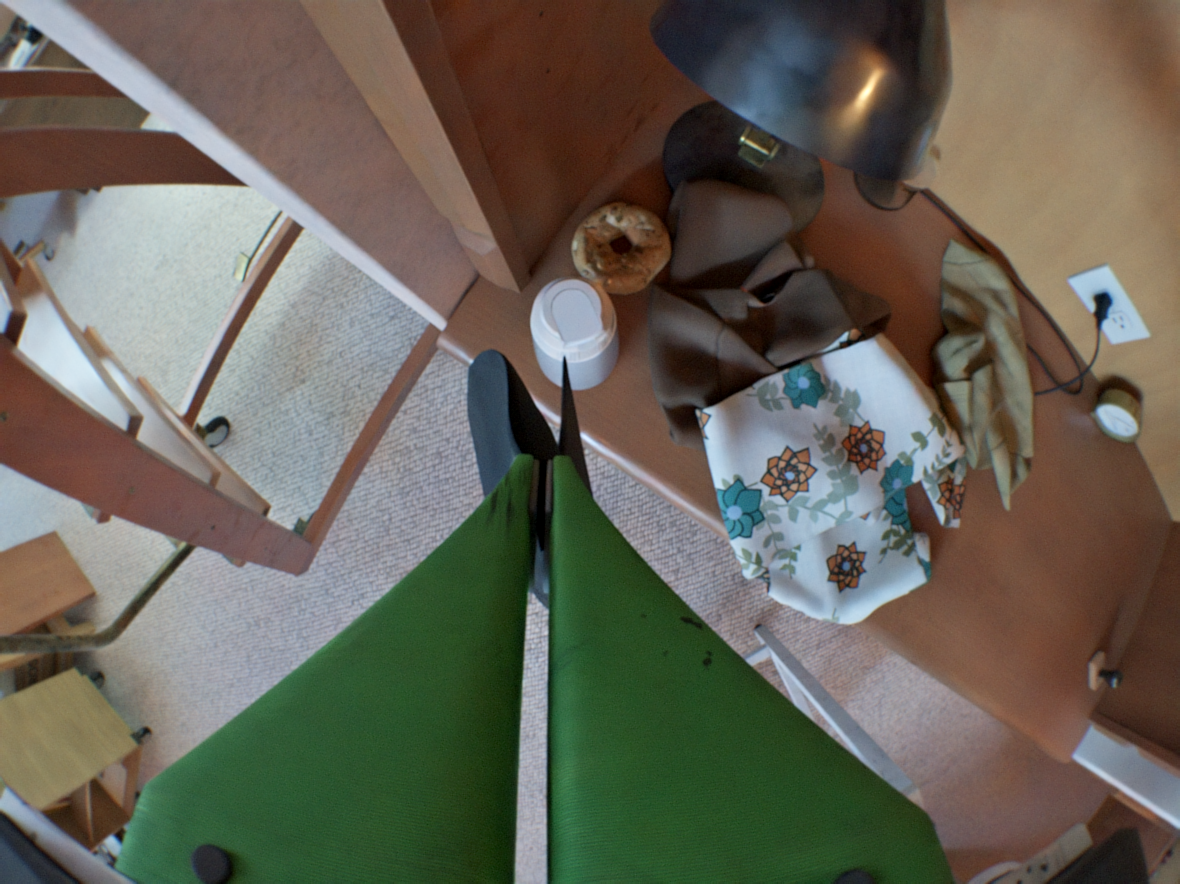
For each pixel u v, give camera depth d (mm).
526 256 443
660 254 450
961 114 342
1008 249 448
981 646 469
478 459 149
